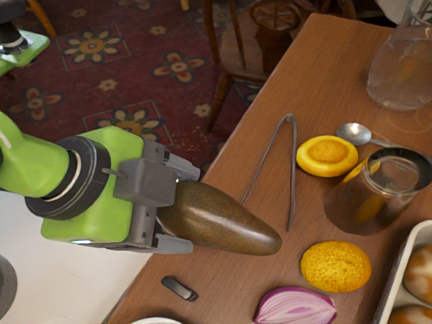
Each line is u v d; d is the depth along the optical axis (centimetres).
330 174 51.1
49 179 23.8
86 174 24.6
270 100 61.8
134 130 166.6
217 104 145.5
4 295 61.4
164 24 199.4
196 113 169.3
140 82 180.1
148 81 180.2
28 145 22.9
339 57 65.6
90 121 170.4
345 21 70.0
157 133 165.1
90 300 63.6
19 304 63.8
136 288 48.2
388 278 45.7
